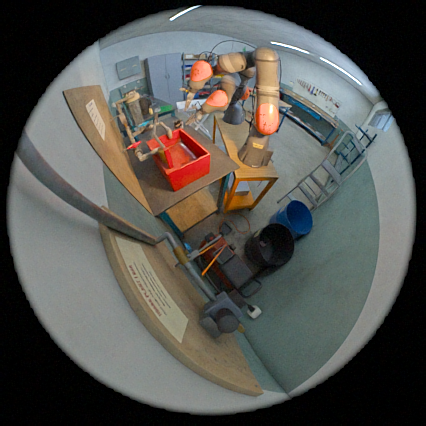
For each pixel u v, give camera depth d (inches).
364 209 14.53
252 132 28.27
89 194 4.71
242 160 35.34
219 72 17.02
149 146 22.79
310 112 85.50
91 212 3.21
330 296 10.07
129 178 17.68
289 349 6.83
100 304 2.02
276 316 16.17
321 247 24.26
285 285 24.16
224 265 30.40
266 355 8.09
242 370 3.09
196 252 13.67
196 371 2.05
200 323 6.33
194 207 50.78
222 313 6.46
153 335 2.84
